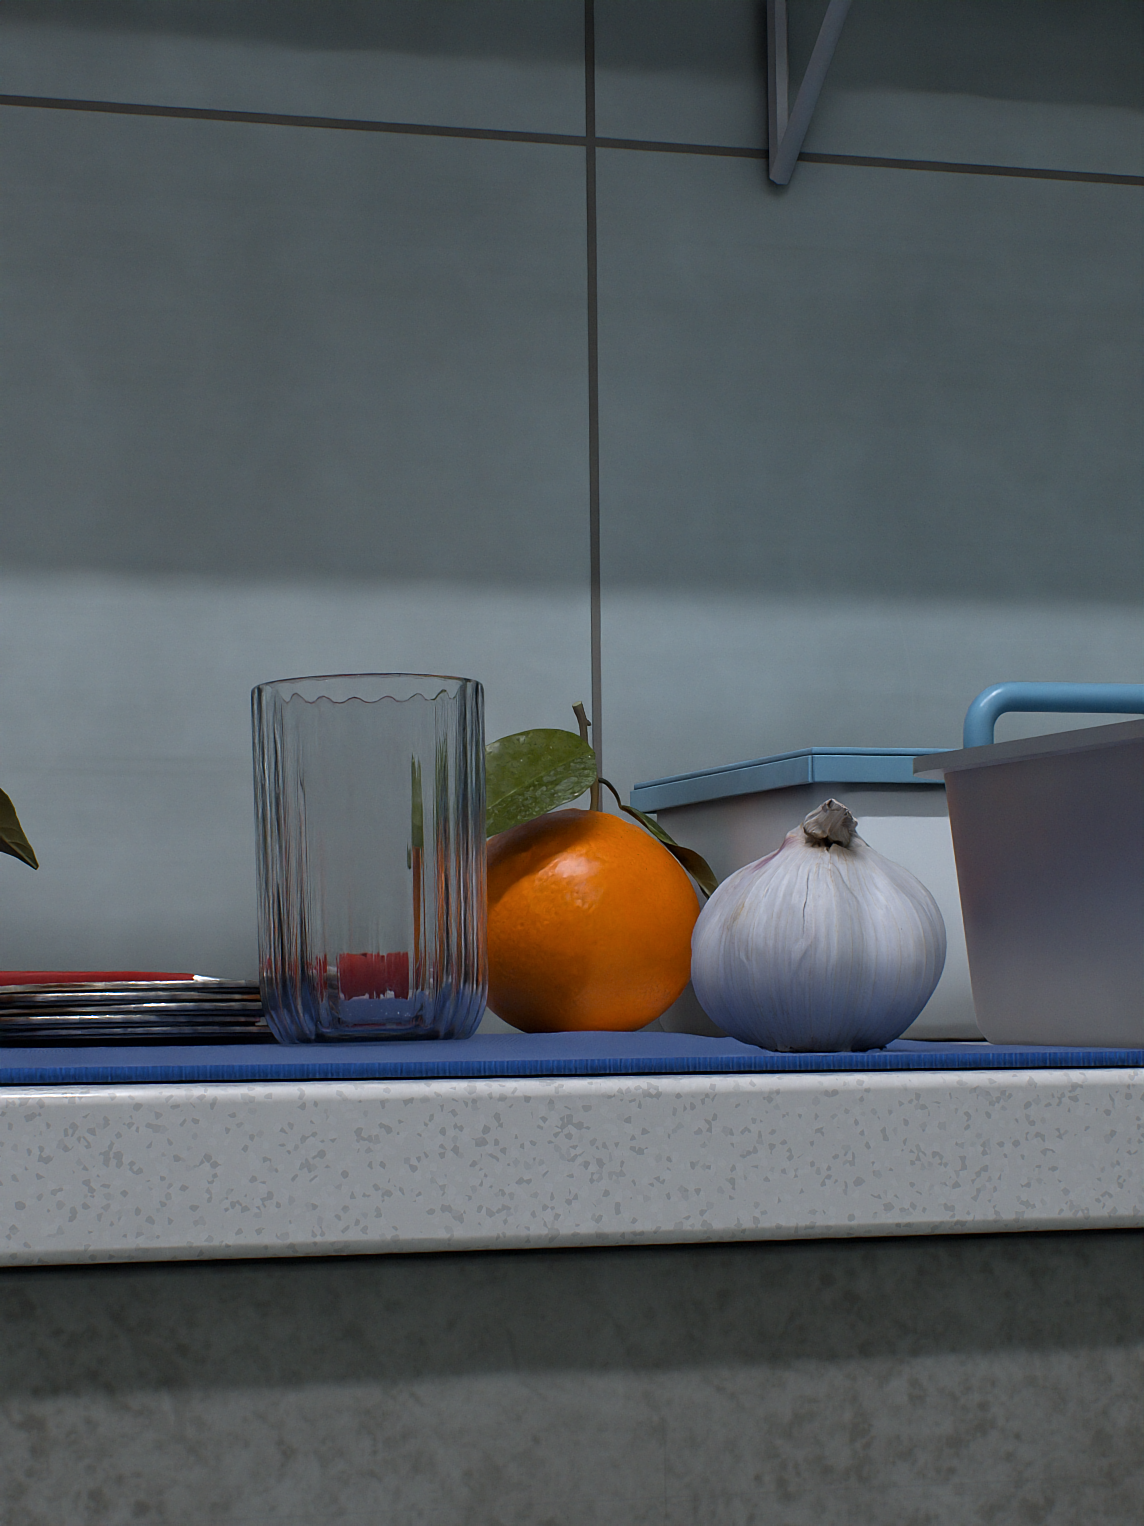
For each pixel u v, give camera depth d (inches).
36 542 44.73
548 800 40.84
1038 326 49.47
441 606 46.39
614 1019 41.31
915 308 48.88
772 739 47.76
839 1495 25.87
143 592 45.12
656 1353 25.49
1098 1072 25.10
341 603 45.96
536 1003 41.13
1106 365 49.77
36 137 45.08
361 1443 24.75
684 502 47.59
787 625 47.95
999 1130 24.76
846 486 48.37
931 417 48.85
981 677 48.82
